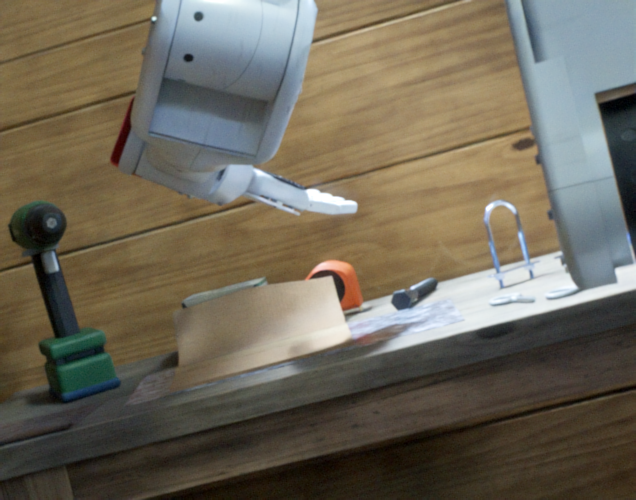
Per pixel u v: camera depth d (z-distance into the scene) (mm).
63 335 1805
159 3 1097
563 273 1696
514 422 1988
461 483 2007
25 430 1561
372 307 1866
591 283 1137
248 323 1808
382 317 1741
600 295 1467
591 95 1105
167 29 1087
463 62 1929
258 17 1094
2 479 1558
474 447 1998
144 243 2010
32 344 2048
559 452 1986
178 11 1166
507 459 1996
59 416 1637
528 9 1119
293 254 1990
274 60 1099
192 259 2006
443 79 1935
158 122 1172
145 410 1536
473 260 1964
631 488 1982
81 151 2002
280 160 1973
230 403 1519
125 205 2005
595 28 1101
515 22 1118
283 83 1106
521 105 1928
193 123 1175
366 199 1968
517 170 1941
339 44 1944
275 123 1142
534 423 1985
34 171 2013
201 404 1522
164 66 1107
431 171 1954
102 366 1764
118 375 1888
